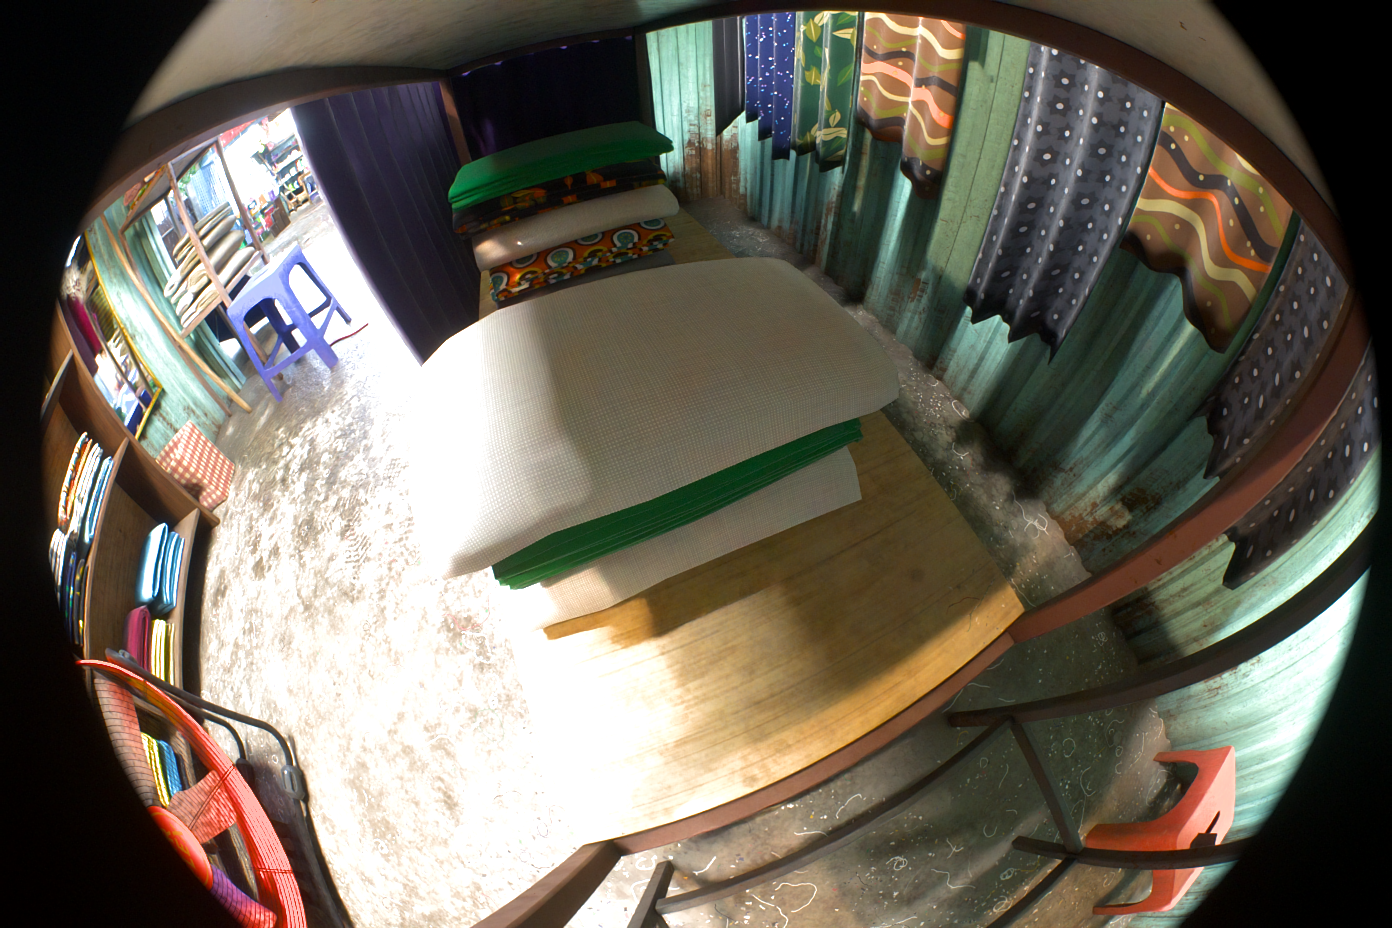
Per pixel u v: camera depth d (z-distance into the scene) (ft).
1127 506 1.671
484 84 2.351
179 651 1.046
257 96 0.217
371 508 2.478
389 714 1.631
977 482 2.519
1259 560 0.470
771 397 0.922
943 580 1.382
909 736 1.634
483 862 1.180
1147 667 1.444
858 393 1.004
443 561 0.774
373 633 1.925
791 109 2.380
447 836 1.237
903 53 1.333
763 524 1.333
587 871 0.668
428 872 1.044
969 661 1.239
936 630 1.271
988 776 1.409
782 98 2.336
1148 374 1.364
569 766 1.035
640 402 0.871
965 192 2.109
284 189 15.680
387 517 2.437
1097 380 1.725
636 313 1.079
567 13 1.190
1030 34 0.423
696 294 1.139
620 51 2.616
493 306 2.537
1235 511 0.376
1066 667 1.687
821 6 0.915
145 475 1.228
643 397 0.876
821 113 2.083
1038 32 0.399
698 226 3.100
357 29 0.335
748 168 4.471
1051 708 0.952
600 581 1.216
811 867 1.254
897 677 1.187
